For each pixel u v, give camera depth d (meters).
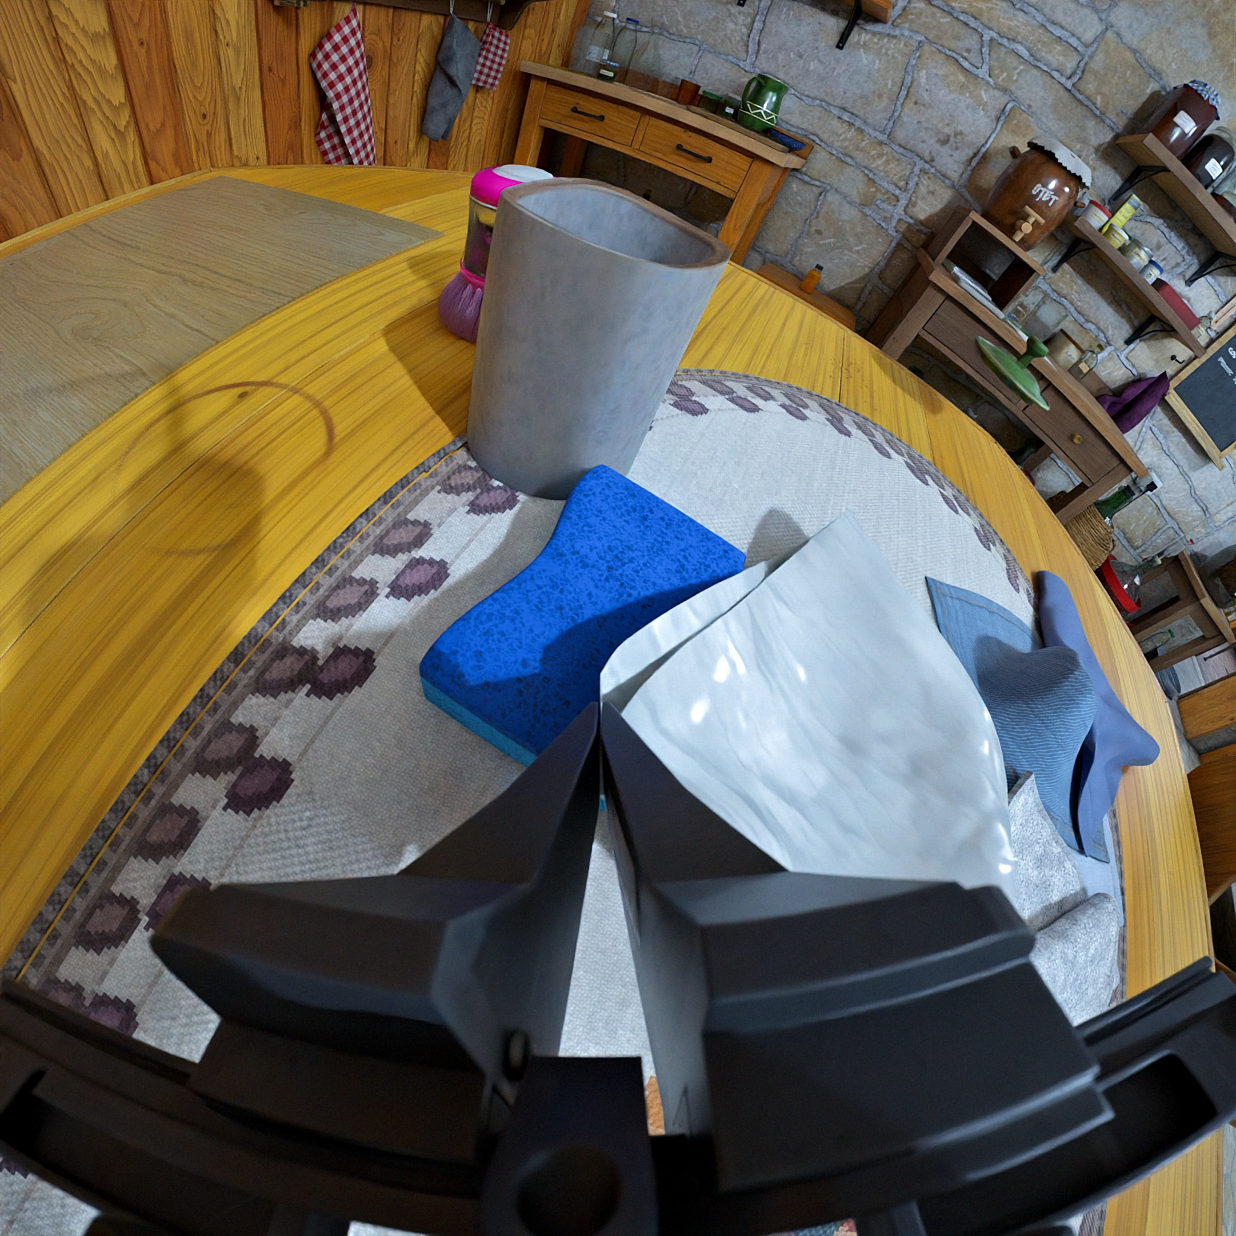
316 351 0.197
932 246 1.180
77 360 0.146
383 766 0.126
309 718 0.125
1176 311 0.848
